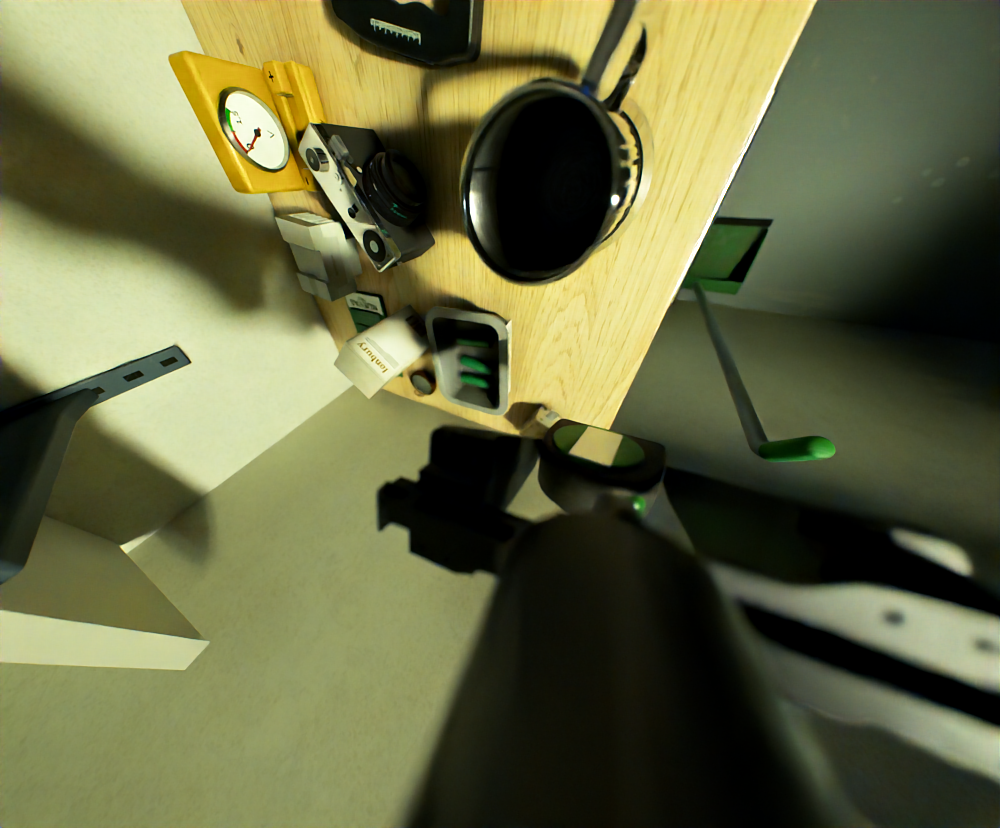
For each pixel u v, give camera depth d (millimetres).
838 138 616
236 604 292
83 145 233
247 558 327
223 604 292
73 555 237
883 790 202
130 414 302
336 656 260
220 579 310
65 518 281
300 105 243
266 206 360
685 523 117
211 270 329
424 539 104
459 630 274
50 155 221
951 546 329
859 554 62
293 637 271
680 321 808
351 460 435
